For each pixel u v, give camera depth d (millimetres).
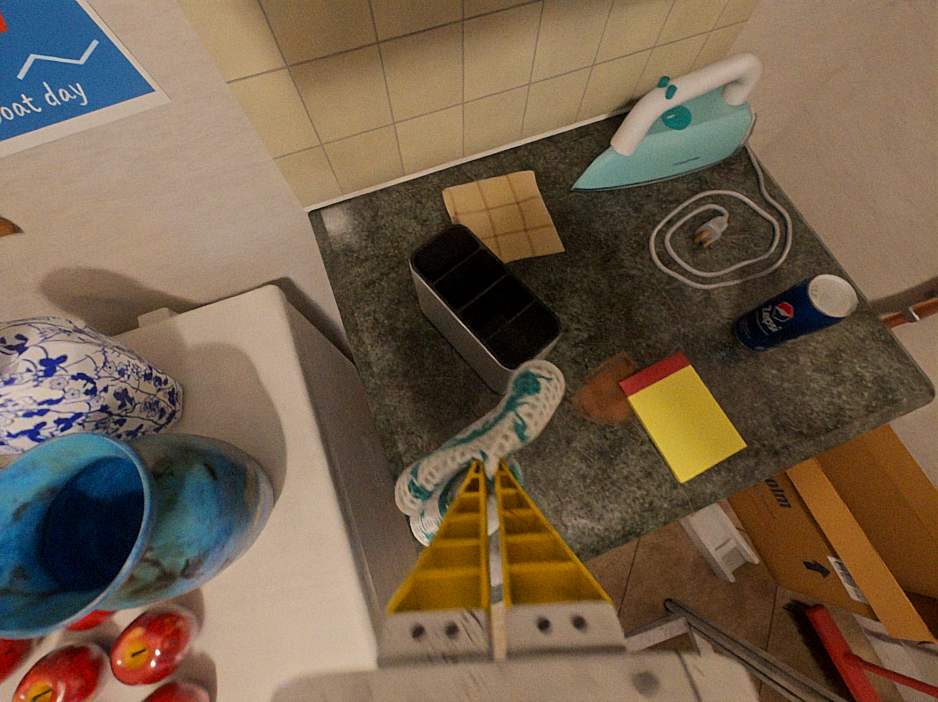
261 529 441
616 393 506
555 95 566
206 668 462
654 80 613
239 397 562
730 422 485
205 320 598
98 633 472
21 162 397
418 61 447
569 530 456
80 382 390
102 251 529
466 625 118
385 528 728
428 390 506
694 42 574
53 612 276
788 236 576
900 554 972
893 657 1139
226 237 588
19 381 359
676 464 469
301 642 471
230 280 679
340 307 552
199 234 564
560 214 590
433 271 483
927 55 670
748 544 1281
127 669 404
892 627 874
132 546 416
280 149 481
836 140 836
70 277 548
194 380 569
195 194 503
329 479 535
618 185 596
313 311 878
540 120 600
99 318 643
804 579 1118
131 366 452
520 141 623
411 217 587
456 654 112
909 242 781
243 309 604
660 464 480
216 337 589
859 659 1062
